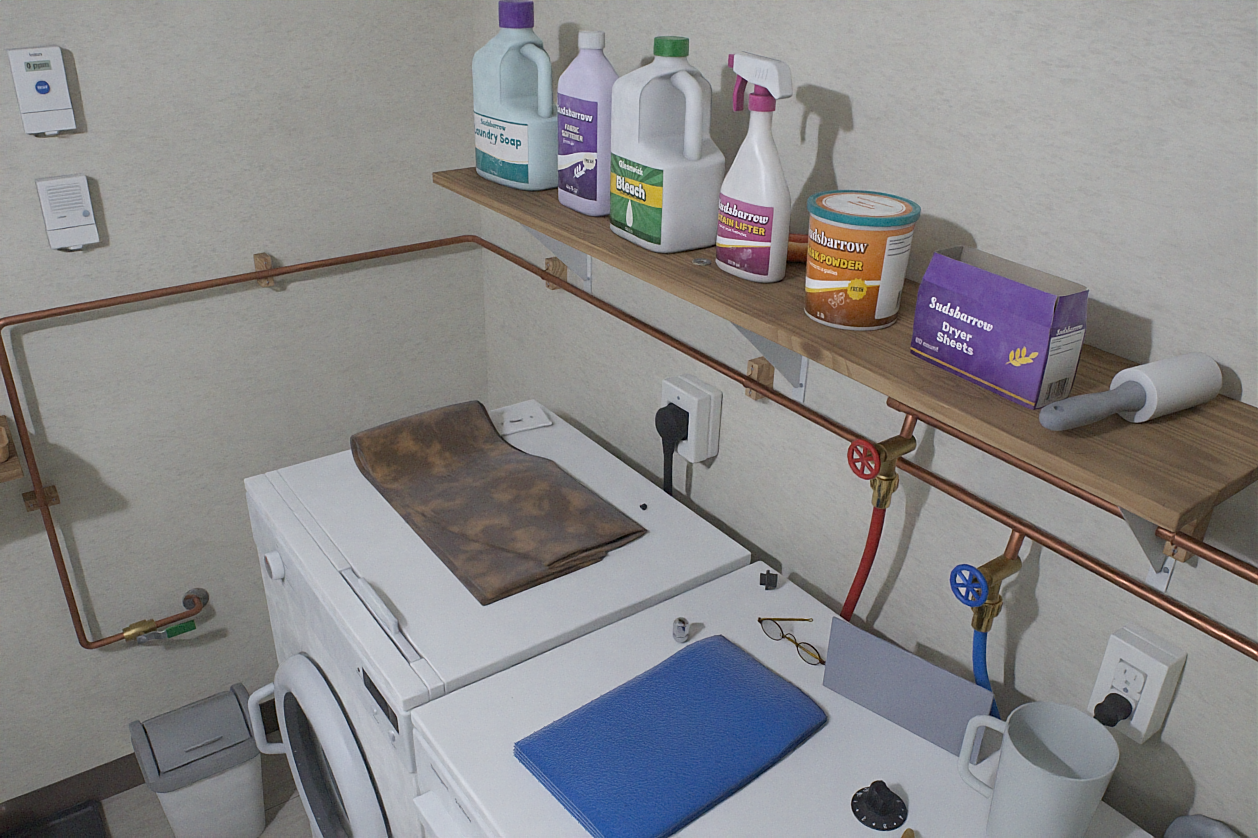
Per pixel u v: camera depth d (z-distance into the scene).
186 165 1.839
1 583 1.924
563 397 2.139
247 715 2.036
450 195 2.183
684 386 1.693
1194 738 1.119
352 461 1.787
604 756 1.146
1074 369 0.962
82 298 1.819
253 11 1.804
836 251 1.094
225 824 2.083
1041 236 1.127
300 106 1.921
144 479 2.019
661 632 1.381
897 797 1.120
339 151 2.000
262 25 1.823
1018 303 0.941
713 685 1.251
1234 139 0.930
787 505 1.618
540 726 1.215
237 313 2.004
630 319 1.764
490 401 2.446
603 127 1.460
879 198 1.144
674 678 1.266
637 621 1.401
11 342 1.775
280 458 2.183
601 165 1.485
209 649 2.257
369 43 1.952
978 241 1.198
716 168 1.343
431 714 1.229
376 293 2.169
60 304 1.800
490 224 2.217
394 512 1.640
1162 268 1.021
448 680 1.285
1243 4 0.892
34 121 1.640
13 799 2.103
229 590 2.231
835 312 1.126
